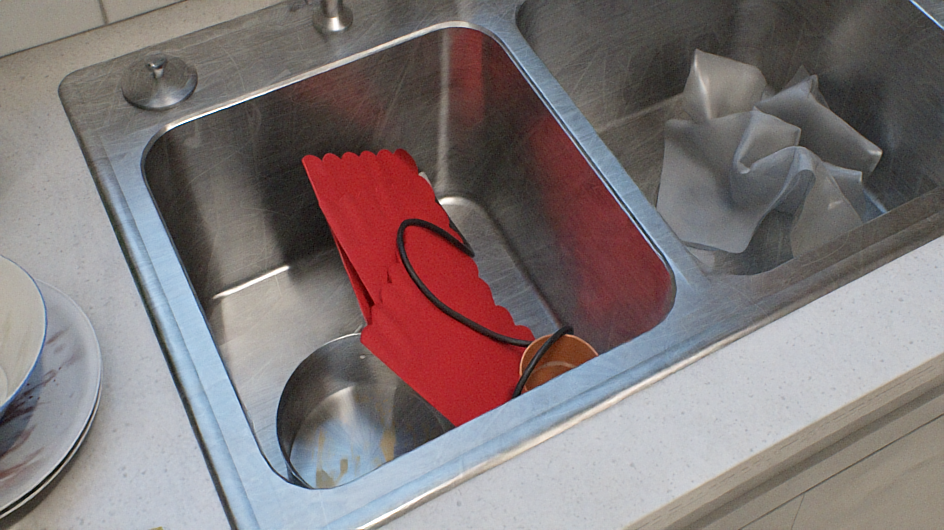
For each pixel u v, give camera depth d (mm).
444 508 788
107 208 947
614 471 808
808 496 1019
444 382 996
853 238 939
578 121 1019
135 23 1091
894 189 1211
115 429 824
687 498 805
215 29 1083
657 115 1314
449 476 799
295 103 1062
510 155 1129
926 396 1023
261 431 1053
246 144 1061
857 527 1168
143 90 1021
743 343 877
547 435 823
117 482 798
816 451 984
